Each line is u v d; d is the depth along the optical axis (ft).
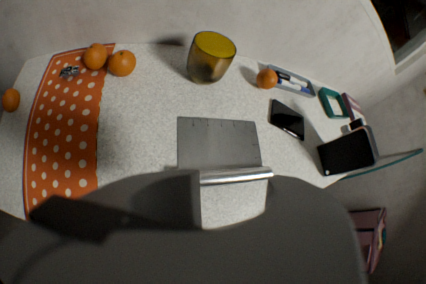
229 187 0.764
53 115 0.533
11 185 0.270
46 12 0.321
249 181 0.739
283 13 0.793
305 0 0.657
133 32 0.809
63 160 0.500
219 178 0.677
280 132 1.026
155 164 0.683
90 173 0.545
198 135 0.805
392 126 2.139
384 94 2.063
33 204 0.329
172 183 0.218
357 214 2.668
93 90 0.675
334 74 1.500
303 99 1.301
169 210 0.209
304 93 1.240
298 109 1.207
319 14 0.746
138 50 0.878
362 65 1.258
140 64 0.845
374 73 1.380
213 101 0.923
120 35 0.794
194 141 0.786
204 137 0.813
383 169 2.352
